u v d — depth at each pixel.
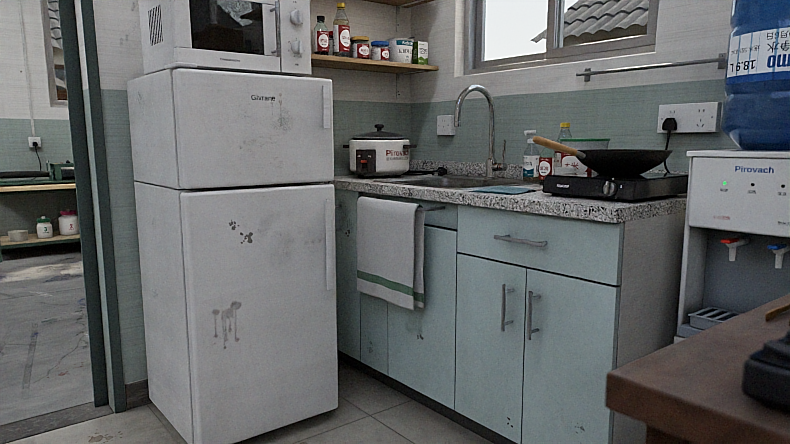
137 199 2.020
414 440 1.918
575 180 1.596
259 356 1.838
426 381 2.027
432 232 1.925
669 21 1.805
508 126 2.339
